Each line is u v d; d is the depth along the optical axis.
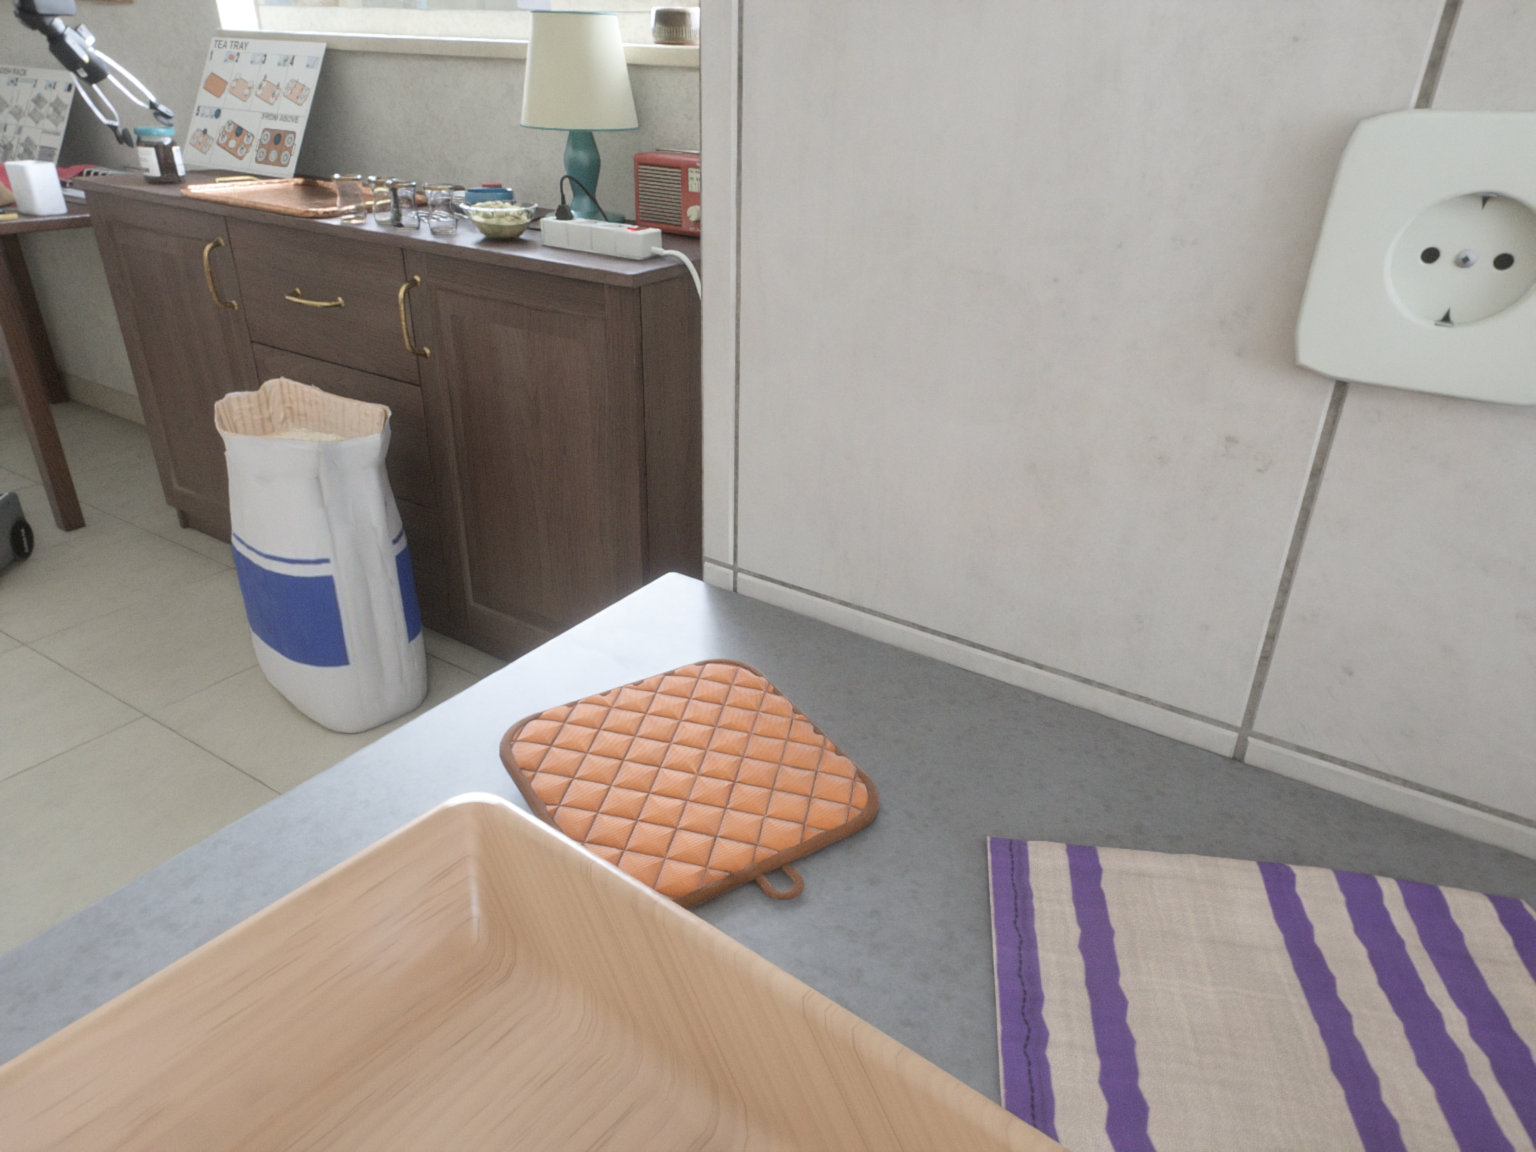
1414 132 0.319
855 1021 0.249
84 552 2.613
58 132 2.891
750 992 0.263
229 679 2.115
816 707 0.457
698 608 0.535
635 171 1.897
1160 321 0.389
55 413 3.541
